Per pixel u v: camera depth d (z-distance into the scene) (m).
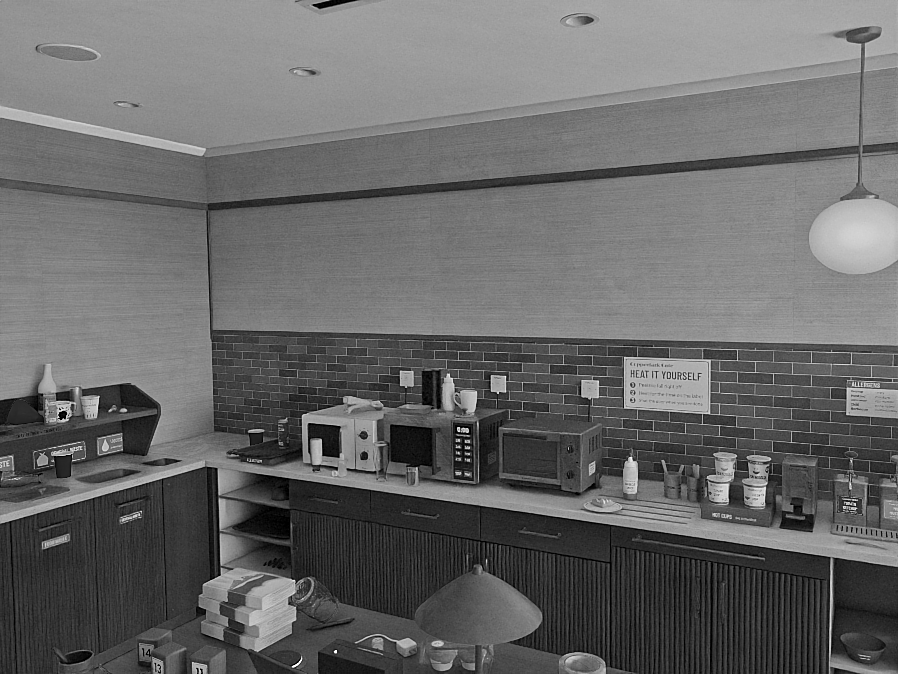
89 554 3.574
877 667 2.723
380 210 4.263
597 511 3.079
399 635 2.049
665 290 3.526
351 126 4.215
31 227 3.878
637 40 2.796
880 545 2.686
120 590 3.727
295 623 2.130
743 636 2.875
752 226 3.328
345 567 3.780
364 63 3.040
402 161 4.174
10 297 3.791
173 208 4.662
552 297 3.797
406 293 4.213
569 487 3.316
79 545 3.529
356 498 3.718
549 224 3.782
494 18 2.548
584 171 3.662
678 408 3.515
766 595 2.827
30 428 3.624
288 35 2.697
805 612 2.764
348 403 3.905
